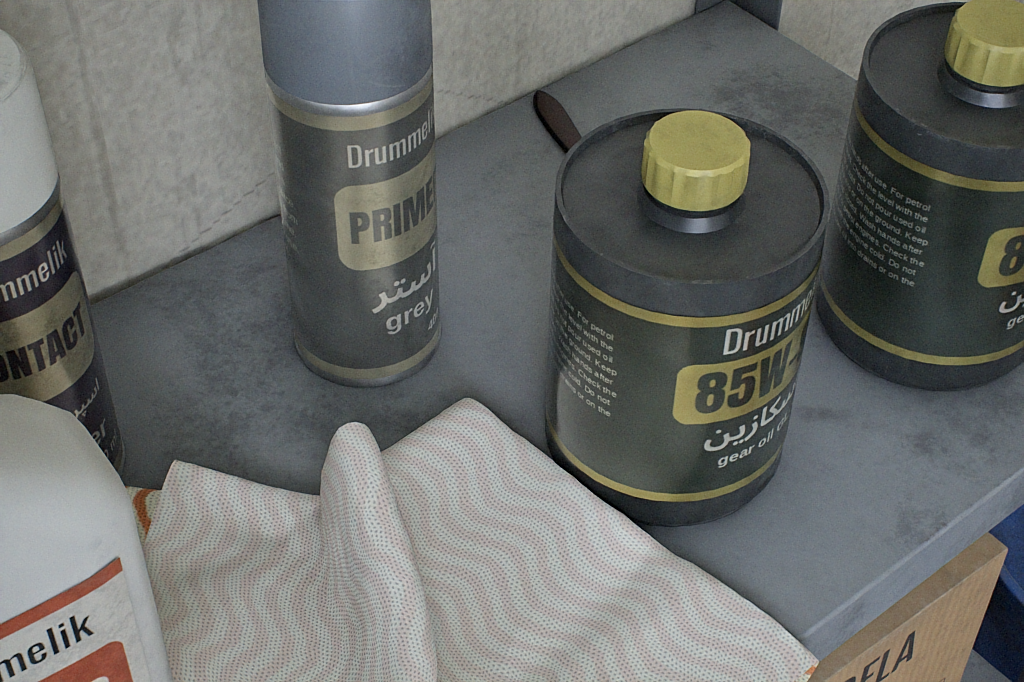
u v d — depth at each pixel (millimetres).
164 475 671
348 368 700
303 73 595
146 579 471
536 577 630
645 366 588
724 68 883
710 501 641
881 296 683
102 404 638
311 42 584
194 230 771
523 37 848
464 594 624
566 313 604
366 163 621
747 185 599
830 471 679
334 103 600
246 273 760
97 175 713
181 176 746
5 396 454
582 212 587
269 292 751
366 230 645
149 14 683
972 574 867
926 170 631
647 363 587
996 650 1167
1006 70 624
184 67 711
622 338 584
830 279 713
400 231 653
